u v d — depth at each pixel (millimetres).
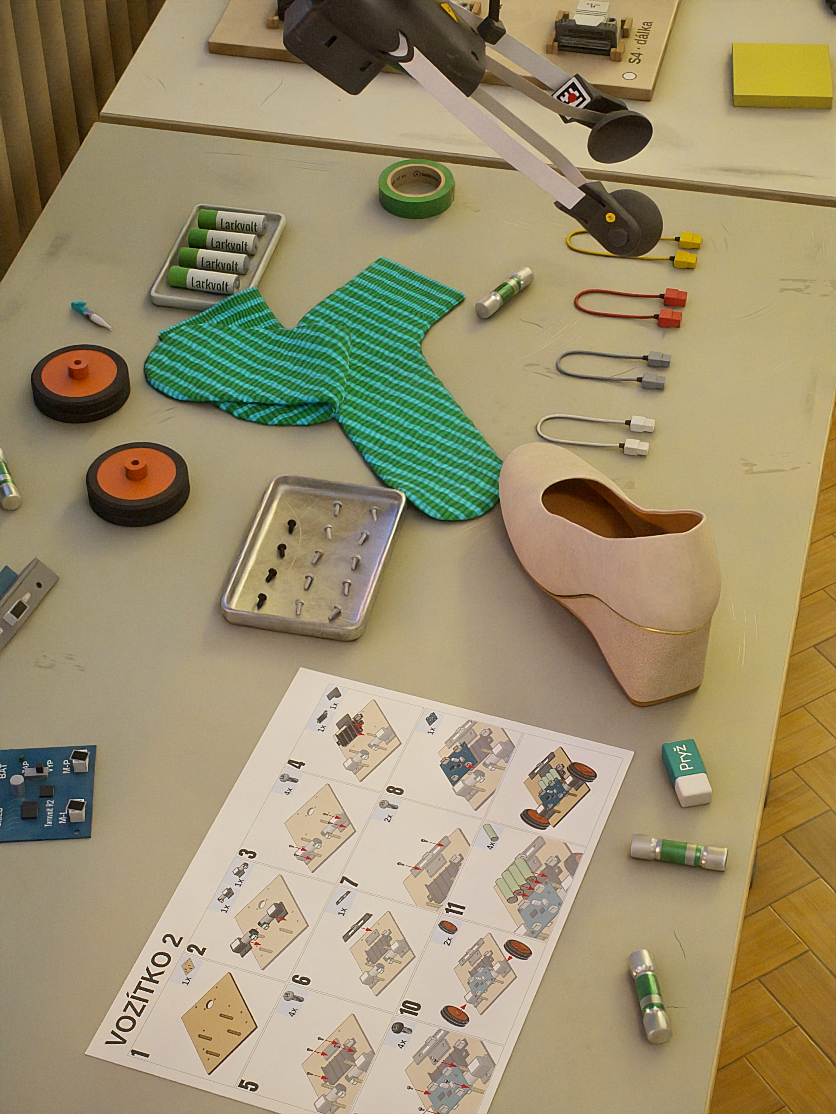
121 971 1338
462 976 1330
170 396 1686
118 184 1873
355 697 1481
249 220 1807
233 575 1540
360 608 1531
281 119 1933
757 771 1432
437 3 1348
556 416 1664
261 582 1549
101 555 1576
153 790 1431
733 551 1567
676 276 1776
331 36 1340
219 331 1725
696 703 1472
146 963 1341
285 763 1444
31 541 1587
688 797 1407
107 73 2686
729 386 1685
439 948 1344
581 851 1391
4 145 2418
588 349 1718
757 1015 2183
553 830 1403
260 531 1581
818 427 1652
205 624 1529
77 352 1698
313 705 1477
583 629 1519
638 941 1345
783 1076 2136
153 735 1463
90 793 1429
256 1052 1297
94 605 1543
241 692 1487
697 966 1332
